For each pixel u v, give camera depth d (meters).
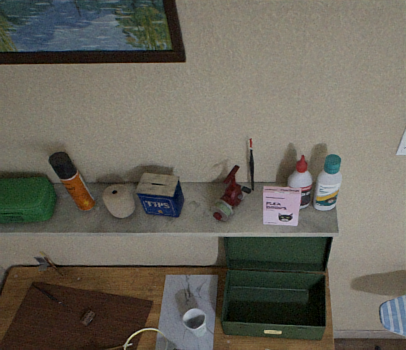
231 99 0.883
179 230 1.038
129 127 0.957
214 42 0.770
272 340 1.372
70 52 0.780
